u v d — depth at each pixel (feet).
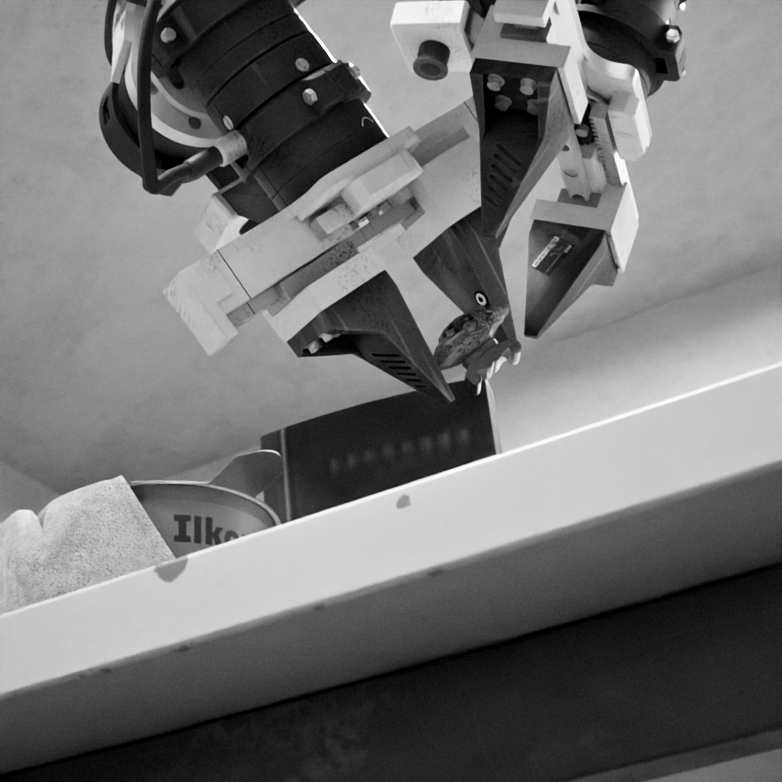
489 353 2.076
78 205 9.440
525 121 2.023
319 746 1.323
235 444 12.271
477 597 1.201
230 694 1.341
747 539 1.155
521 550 1.130
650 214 10.101
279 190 2.070
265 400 11.717
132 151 2.259
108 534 1.830
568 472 1.130
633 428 1.119
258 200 2.214
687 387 10.702
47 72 8.394
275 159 2.047
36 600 1.782
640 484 1.097
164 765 1.392
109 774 1.417
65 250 9.826
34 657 1.302
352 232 2.067
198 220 9.694
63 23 8.083
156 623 1.254
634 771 1.204
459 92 8.879
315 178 2.032
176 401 11.602
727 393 1.095
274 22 2.043
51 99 8.586
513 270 10.518
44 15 8.017
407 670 1.316
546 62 1.965
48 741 1.409
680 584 1.220
